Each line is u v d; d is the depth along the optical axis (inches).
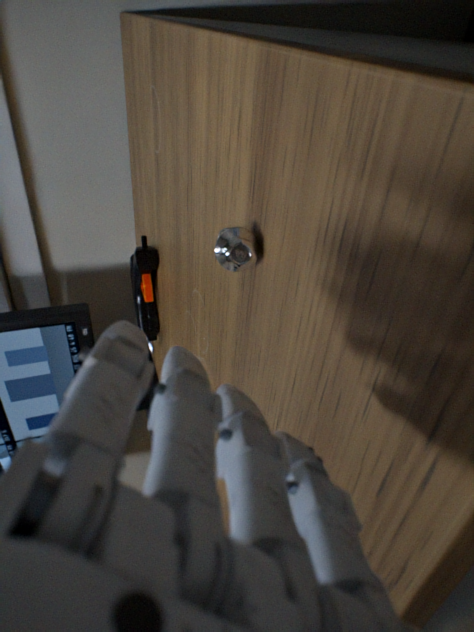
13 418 29.26
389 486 6.21
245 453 3.90
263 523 3.12
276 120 7.94
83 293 33.33
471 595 9.51
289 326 8.67
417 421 5.45
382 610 3.09
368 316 6.12
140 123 22.52
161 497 2.81
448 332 4.77
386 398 5.99
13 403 28.55
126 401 3.28
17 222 28.25
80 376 3.40
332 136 6.33
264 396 10.61
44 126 26.10
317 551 3.55
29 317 25.67
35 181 27.67
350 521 3.90
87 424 2.74
